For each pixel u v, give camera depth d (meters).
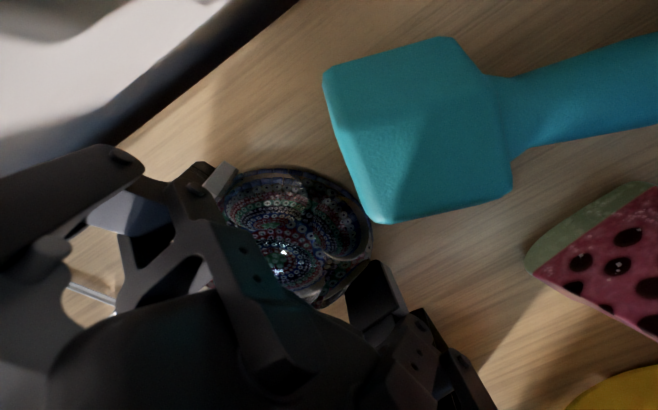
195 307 0.069
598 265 0.140
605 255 0.141
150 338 0.057
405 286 0.184
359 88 0.101
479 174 0.098
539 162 0.156
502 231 0.170
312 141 0.151
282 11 0.210
